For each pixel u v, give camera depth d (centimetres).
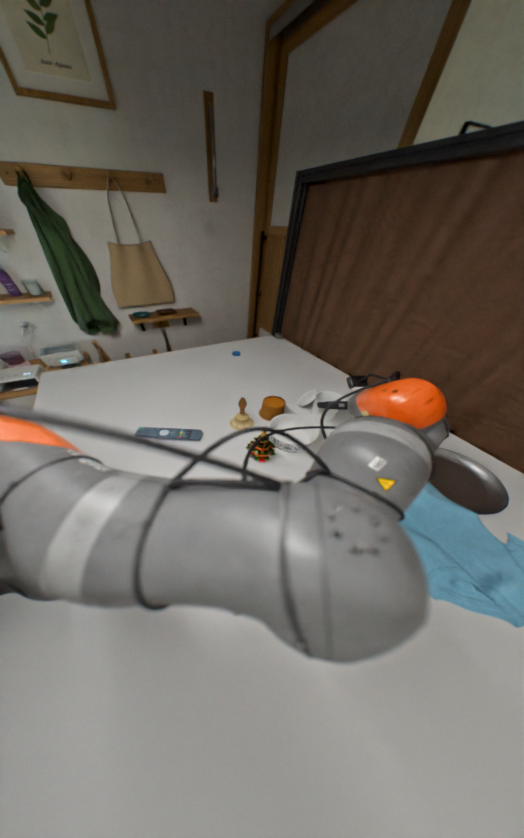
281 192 123.3
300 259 109.4
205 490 20.7
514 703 34.6
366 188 74.6
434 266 67.8
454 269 63.7
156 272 135.9
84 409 87.7
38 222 100.9
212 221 133.0
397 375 52.7
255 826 27.4
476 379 68.8
